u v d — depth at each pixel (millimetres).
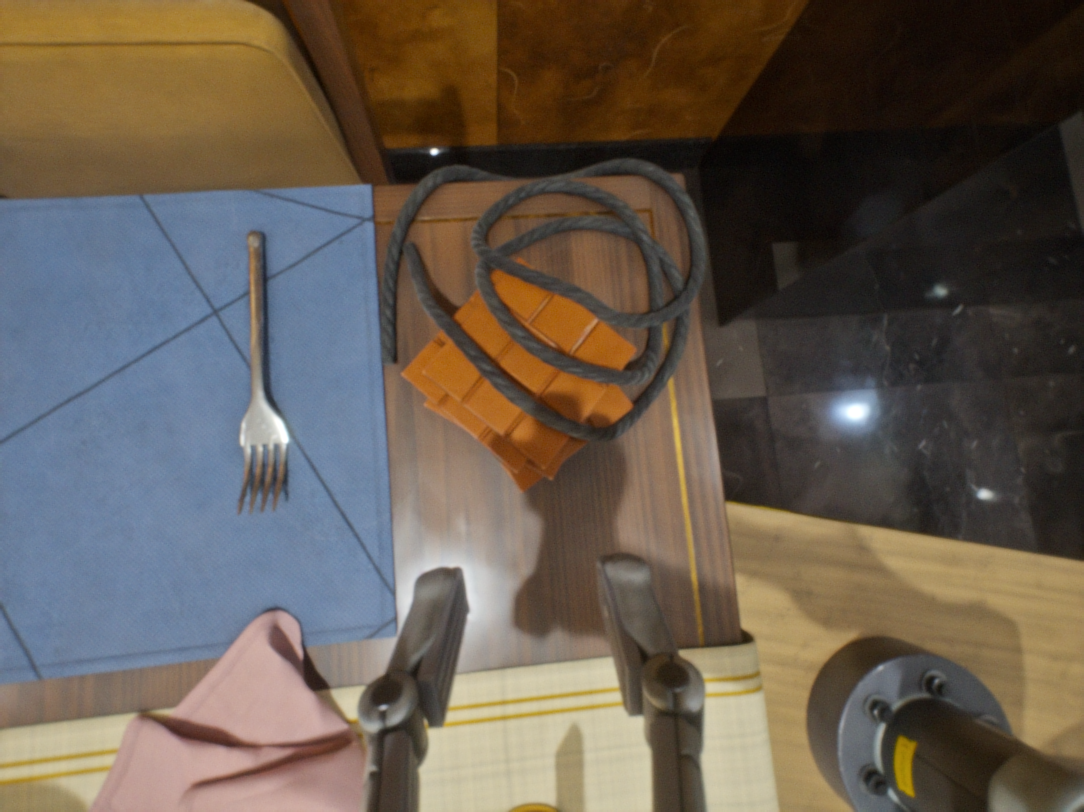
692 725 85
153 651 278
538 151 1048
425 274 319
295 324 307
